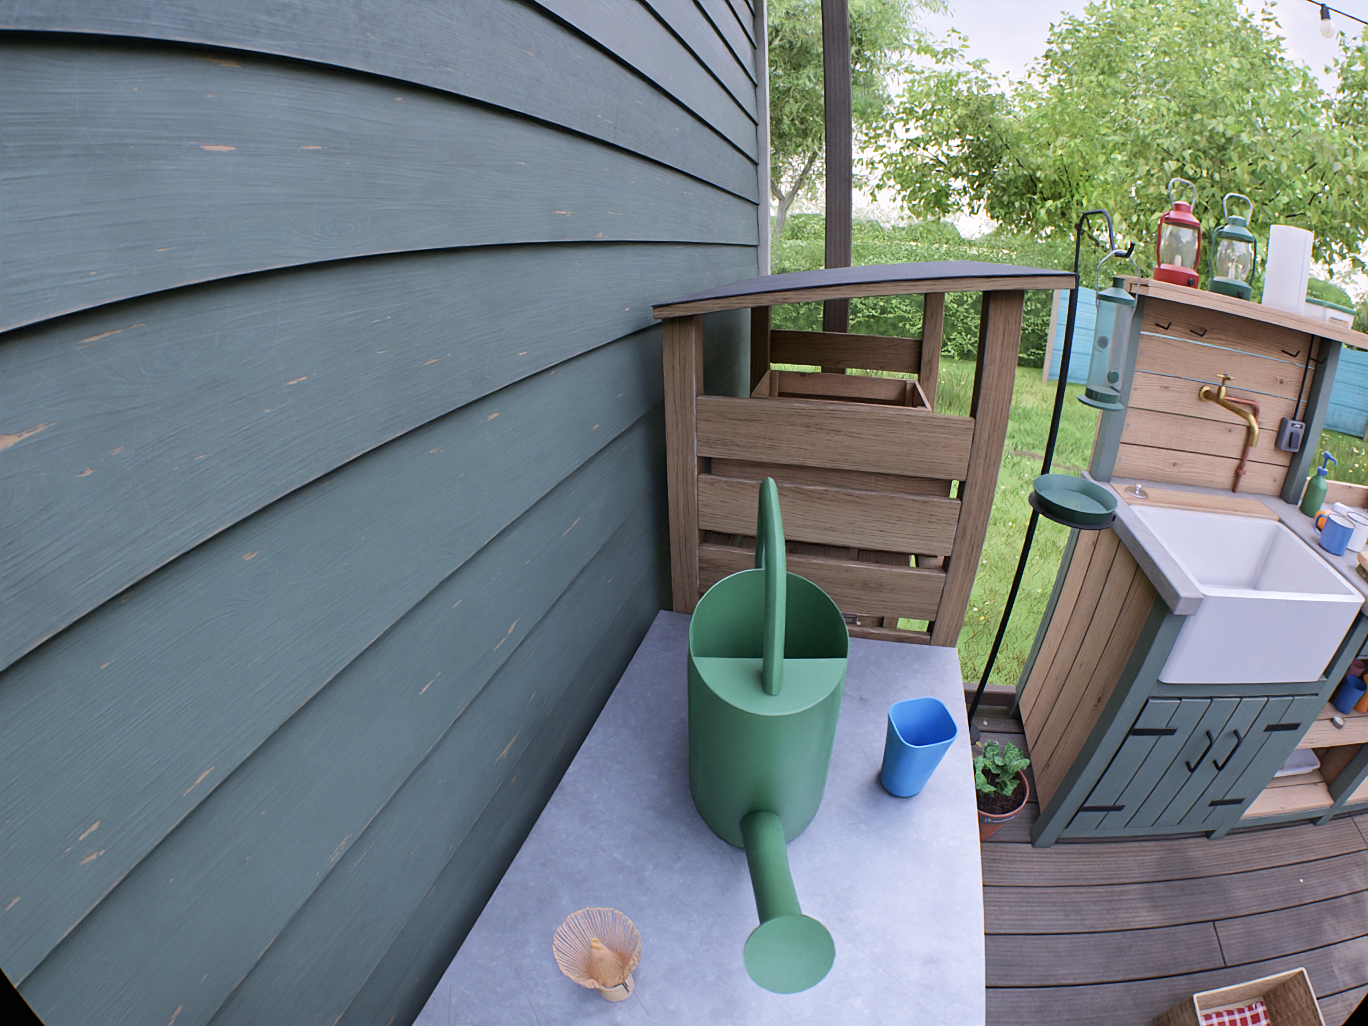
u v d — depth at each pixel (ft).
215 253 0.617
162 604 0.596
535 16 1.282
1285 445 3.281
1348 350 16.743
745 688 1.332
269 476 0.786
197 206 0.568
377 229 0.945
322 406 0.894
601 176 1.866
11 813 0.294
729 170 3.644
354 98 0.810
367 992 0.894
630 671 2.300
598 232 1.885
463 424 1.345
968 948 1.087
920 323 28.793
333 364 0.911
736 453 2.479
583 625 2.121
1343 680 2.868
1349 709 2.600
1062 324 23.658
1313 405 3.052
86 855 0.382
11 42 0.218
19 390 0.364
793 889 0.853
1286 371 3.158
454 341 1.254
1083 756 3.348
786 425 2.362
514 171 1.365
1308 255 2.470
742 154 4.056
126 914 0.417
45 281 0.367
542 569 1.783
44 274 0.364
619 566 2.445
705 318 3.441
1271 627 2.376
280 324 0.783
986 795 3.711
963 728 1.884
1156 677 2.828
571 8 1.415
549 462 1.764
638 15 1.910
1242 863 2.815
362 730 1.020
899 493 2.360
